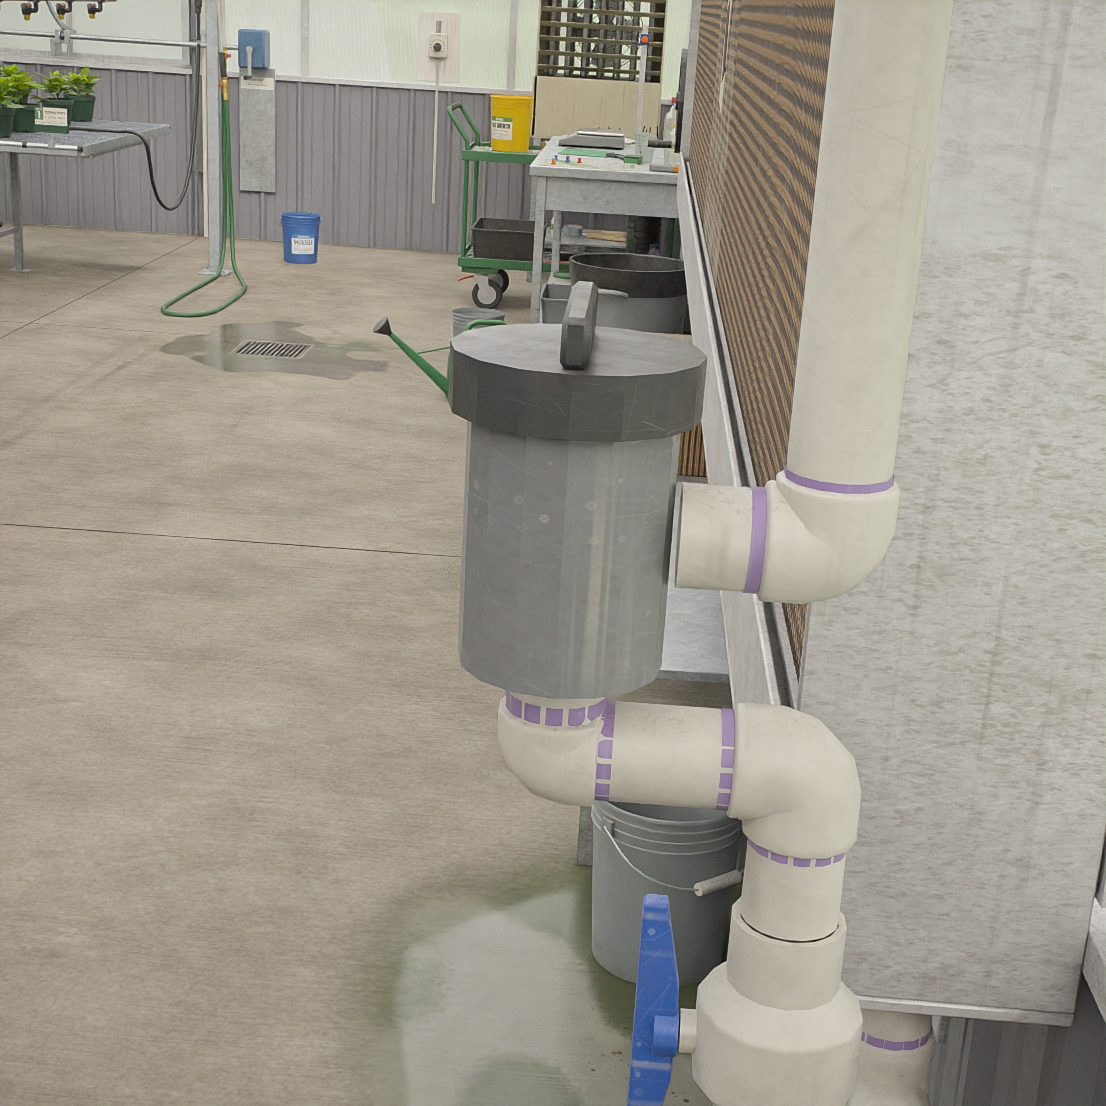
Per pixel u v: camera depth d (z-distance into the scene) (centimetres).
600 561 72.8
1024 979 107.7
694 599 336.1
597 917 282.4
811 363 72.7
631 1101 85.7
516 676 74.7
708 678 300.0
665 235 1044.5
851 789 78.7
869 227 69.8
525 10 1013.2
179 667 396.4
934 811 104.5
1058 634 100.4
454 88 1024.2
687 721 78.8
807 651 101.7
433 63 1019.6
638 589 74.2
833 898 80.5
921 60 67.9
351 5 1018.1
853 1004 83.4
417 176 1043.9
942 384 96.2
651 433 70.9
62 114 775.2
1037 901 105.9
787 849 78.6
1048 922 106.3
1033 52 90.4
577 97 930.2
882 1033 117.7
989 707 102.1
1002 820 104.4
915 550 99.3
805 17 165.7
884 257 70.3
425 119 1033.0
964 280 94.3
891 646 101.3
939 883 106.0
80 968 274.9
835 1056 81.2
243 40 1006.4
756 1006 81.4
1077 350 95.2
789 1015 80.9
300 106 1033.1
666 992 83.6
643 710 79.4
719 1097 82.6
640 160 710.3
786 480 75.0
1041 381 95.8
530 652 74.2
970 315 94.9
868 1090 117.8
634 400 70.0
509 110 861.9
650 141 605.0
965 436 97.1
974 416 96.7
